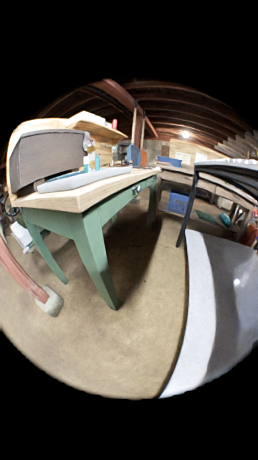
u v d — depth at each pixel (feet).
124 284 2.644
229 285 1.671
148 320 1.898
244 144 1.892
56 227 0.819
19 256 2.731
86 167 0.814
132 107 2.164
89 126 1.270
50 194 0.453
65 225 0.749
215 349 0.614
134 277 2.830
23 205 0.600
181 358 0.695
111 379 0.525
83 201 0.409
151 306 2.182
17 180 0.459
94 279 1.141
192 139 6.646
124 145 9.139
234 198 2.967
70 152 0.931
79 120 0.847
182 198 4.329
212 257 2.409
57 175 1.257
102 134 2.073
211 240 2.997
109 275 1.243
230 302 1.330
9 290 1.377
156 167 3.118
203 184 3.290
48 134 0.433
